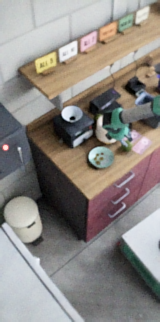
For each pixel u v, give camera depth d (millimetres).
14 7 1329
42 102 1897
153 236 2179
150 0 1933
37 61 1472
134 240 2164
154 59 2401
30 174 2358
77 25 1661
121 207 2368
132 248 2131
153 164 2184
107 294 2251
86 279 2315
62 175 1894
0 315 649
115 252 2435
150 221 2245
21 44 1495
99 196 1843
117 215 2451
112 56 1627
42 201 2694
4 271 705
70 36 1684
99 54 1636
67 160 1857
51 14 1492
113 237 2507
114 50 1657
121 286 2283
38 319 645
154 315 2159
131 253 2205
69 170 1816
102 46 1677
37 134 1970
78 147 1911
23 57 1560
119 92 2186
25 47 1525
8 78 1585
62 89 1492
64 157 1869
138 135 1964
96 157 1861
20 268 709
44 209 2651
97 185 1759
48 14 1480
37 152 2054
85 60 1607
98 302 2218
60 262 2391
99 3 1657
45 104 1929
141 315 2161
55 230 2543
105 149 1882
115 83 2239
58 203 2364
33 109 1883
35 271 707
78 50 1656
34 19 1446
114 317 2156
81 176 1793
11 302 665
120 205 2309
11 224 2189
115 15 1811
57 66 1580
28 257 725
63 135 1885
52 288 684
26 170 2286
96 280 2311
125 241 2175
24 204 2253
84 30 1723
